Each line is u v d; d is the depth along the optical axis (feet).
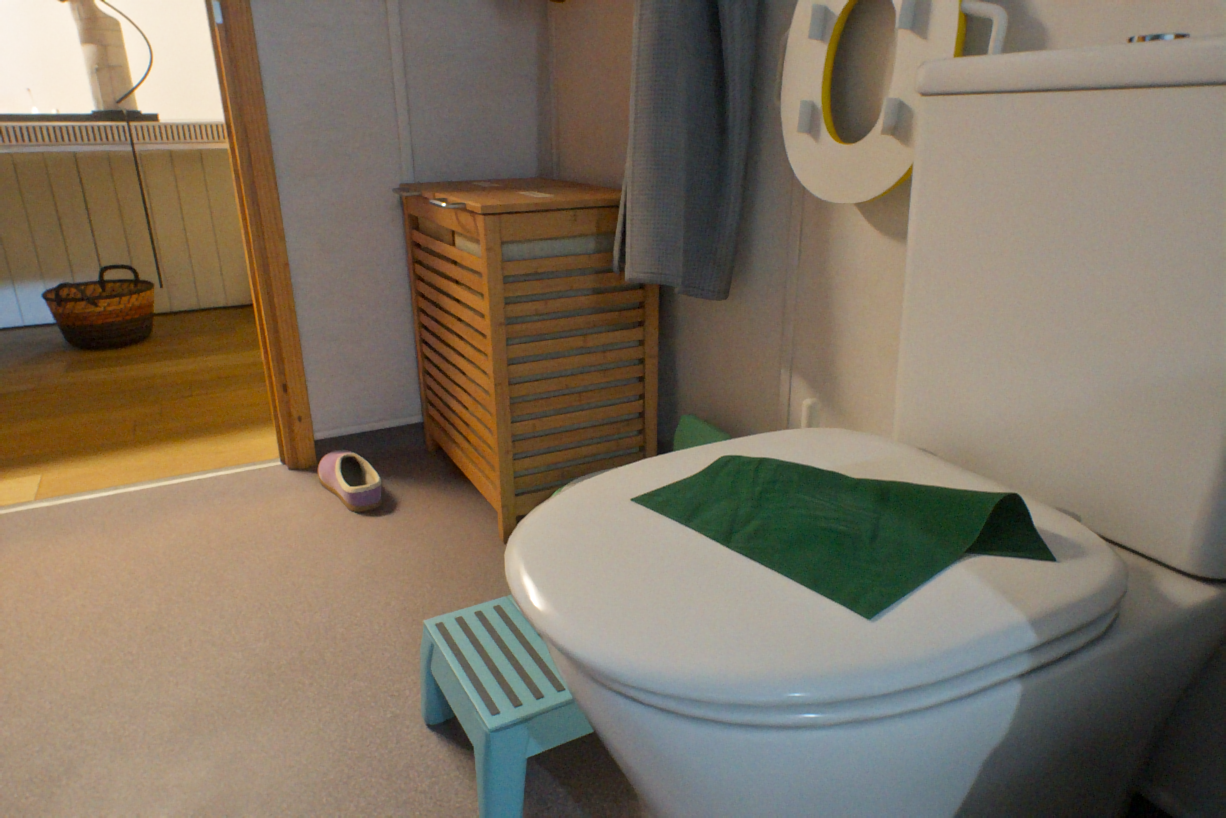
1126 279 2.163
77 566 4.927
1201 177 1.966
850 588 1.842
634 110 4.044
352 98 5.657
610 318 4.983
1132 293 2.156
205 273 11.200
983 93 2.438
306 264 5.846
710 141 4.265
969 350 2.642
